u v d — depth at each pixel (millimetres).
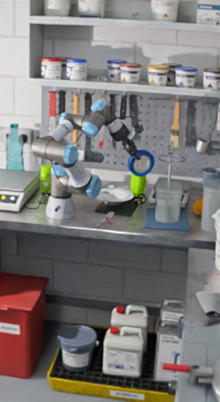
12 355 2650
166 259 2962
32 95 2785
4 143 2895
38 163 2901
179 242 2202
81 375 2625
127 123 2730
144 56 2631
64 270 3086
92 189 2236
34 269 3115
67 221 2311
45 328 3134
